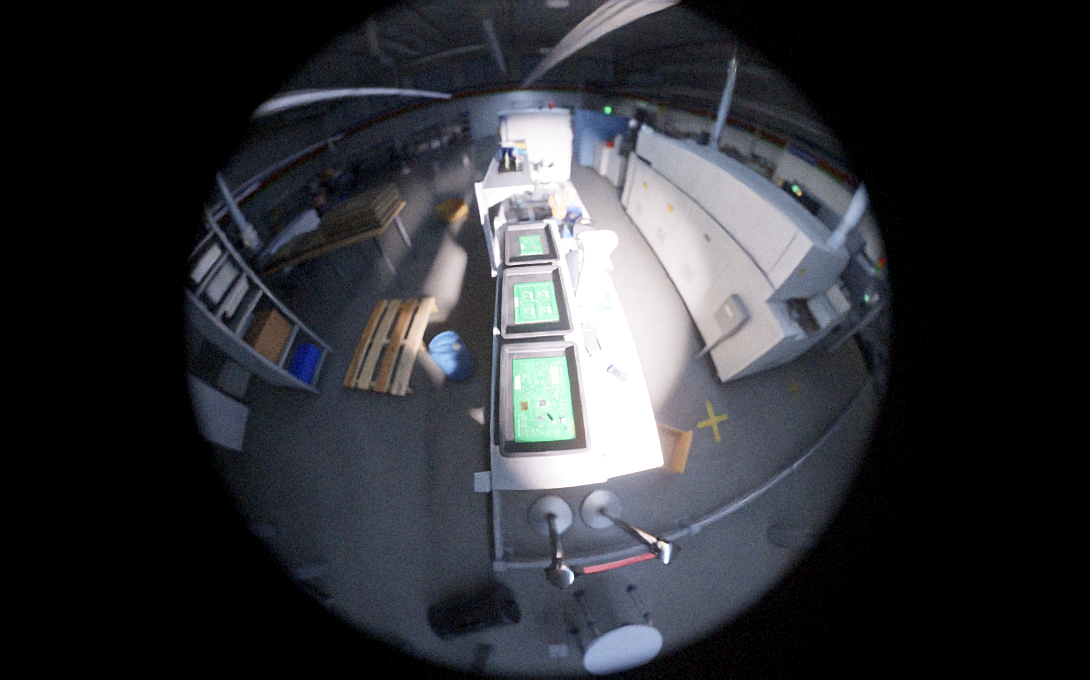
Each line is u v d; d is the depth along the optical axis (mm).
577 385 507
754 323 1211
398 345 1919
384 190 1823
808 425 1271
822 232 785
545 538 1145
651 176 2311
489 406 1745
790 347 1143
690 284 2001
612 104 7767
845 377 1434
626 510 1230
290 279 2592
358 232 1851
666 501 1226
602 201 3849
